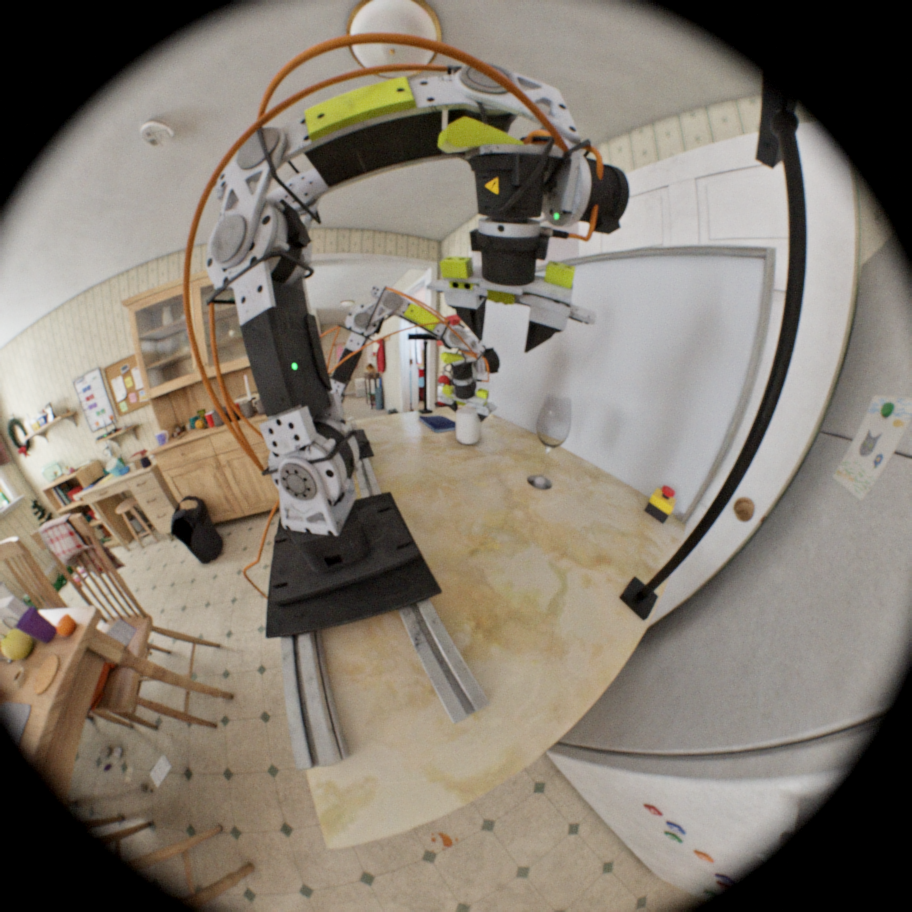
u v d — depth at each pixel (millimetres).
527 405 855
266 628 151
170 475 806
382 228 1068
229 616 669
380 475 542
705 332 210
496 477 545
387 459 620
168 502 834
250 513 1297
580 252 517
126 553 598
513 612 240
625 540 329
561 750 260
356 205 730
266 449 1204
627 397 464
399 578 244
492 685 156
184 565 807
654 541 311
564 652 178
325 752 65
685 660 216
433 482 521
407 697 144
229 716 262
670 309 263
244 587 858
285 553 242
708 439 271
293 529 202
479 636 213
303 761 52
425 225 1075
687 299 214
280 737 285
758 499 189
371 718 118
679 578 407
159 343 614
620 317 396
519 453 676
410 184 601
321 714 95
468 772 73
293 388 134
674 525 339
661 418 382
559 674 155
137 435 715
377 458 624
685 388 301
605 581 259
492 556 330
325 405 187
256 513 1453
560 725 102
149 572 612
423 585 237
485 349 501
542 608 240
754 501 200
